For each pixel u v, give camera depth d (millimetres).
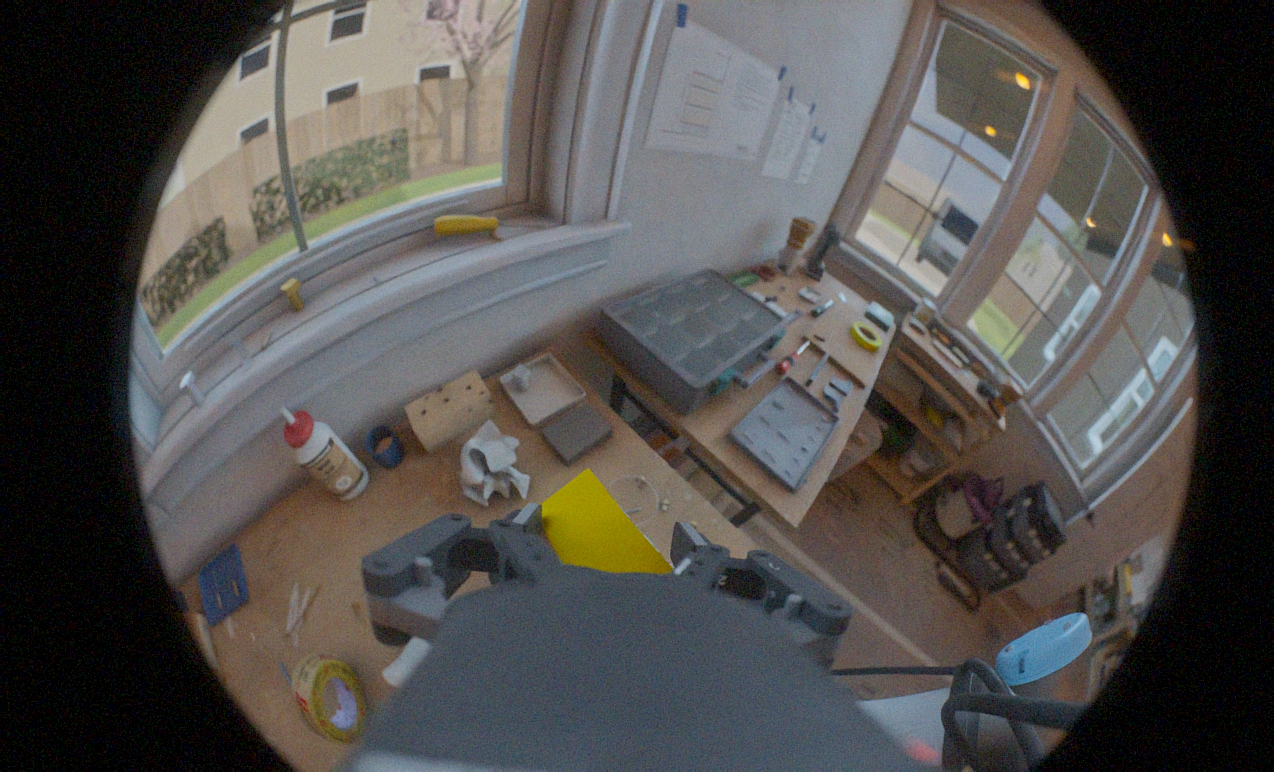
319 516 303
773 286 1105
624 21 271
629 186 560
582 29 270
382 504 369
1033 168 599
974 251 1146
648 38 311
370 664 202
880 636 1048
